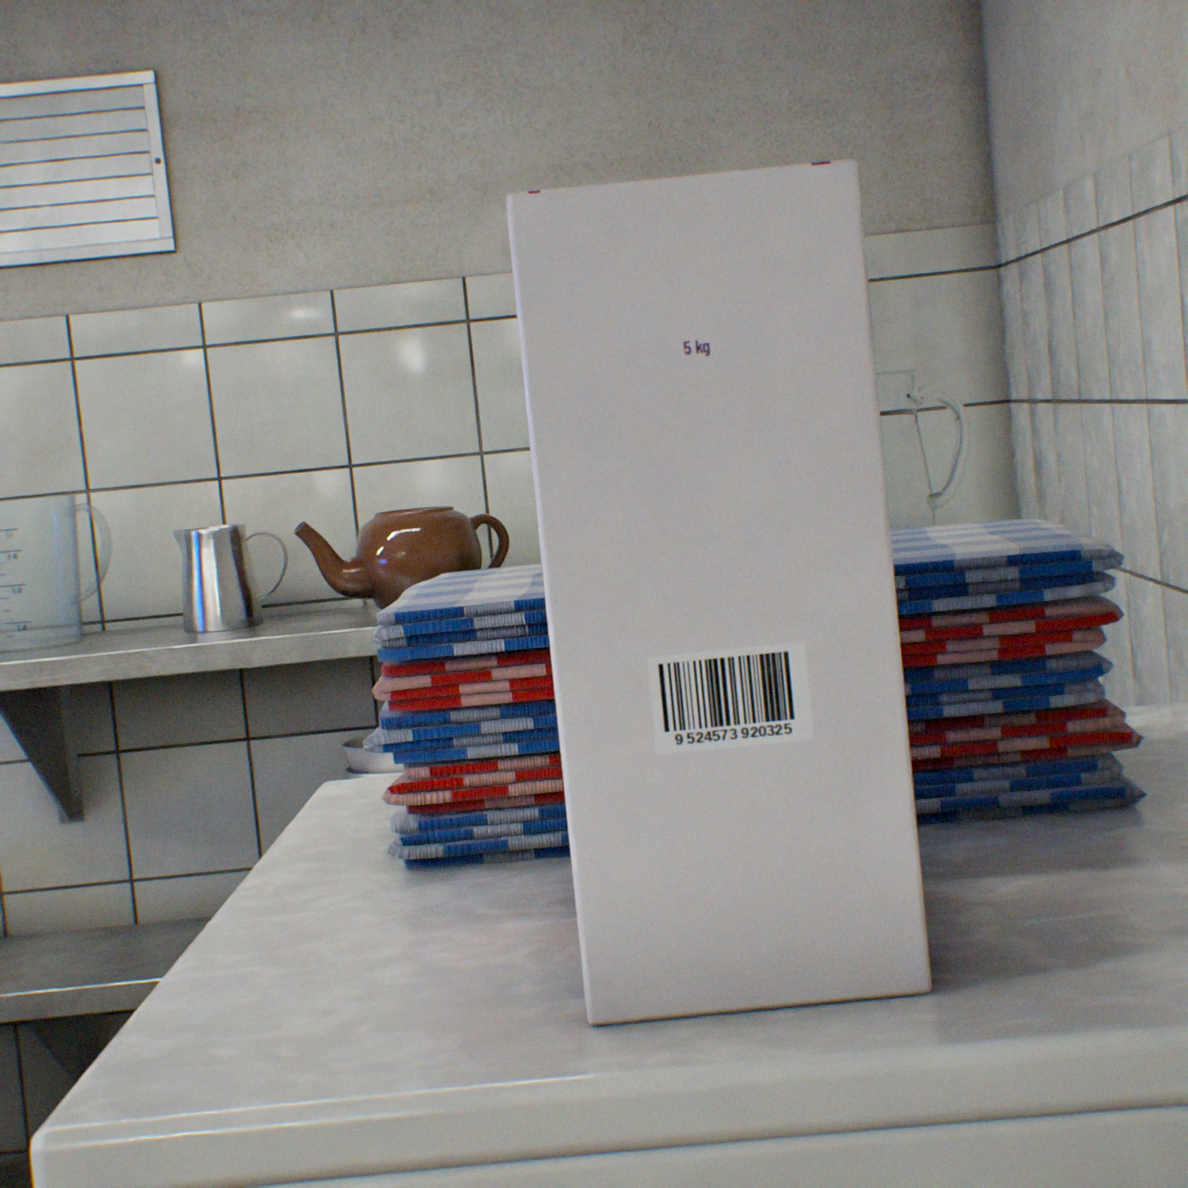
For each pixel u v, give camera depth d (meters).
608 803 0.698
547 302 0.687
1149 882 0.825
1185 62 1.785
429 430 2.762
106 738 2.797
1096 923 0.773
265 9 2.734
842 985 0.703
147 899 2.811
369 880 0.964
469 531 2.606
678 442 0.691
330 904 0.923
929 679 0.962
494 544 2.771
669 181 0.686
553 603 0.694
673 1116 0.650
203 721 2.793
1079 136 2.207
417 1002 0.755
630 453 0.691
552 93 2.734
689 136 2.735
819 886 0.701
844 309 0.689
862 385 0.691
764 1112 0.650
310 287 2.757
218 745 2.795
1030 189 2.490
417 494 2.768
